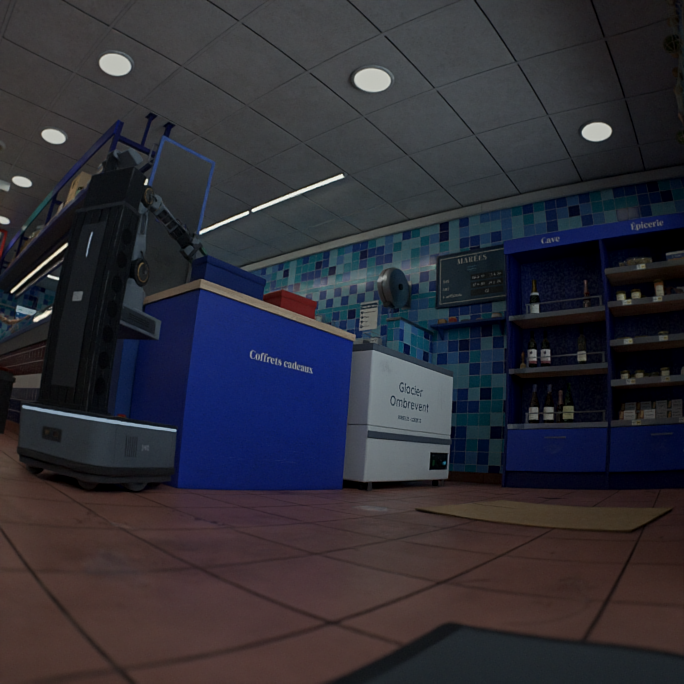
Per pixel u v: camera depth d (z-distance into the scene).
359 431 2.721
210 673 0.367
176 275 2.586
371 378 2.752
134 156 1.843
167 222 2.052
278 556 0.912
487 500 2.330
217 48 2.626
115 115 3.280
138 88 2.979
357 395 2.785
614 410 3.100
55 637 0.358
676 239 3.036
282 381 2.359
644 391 3.076
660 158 3.099
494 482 3.729
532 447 3.262
